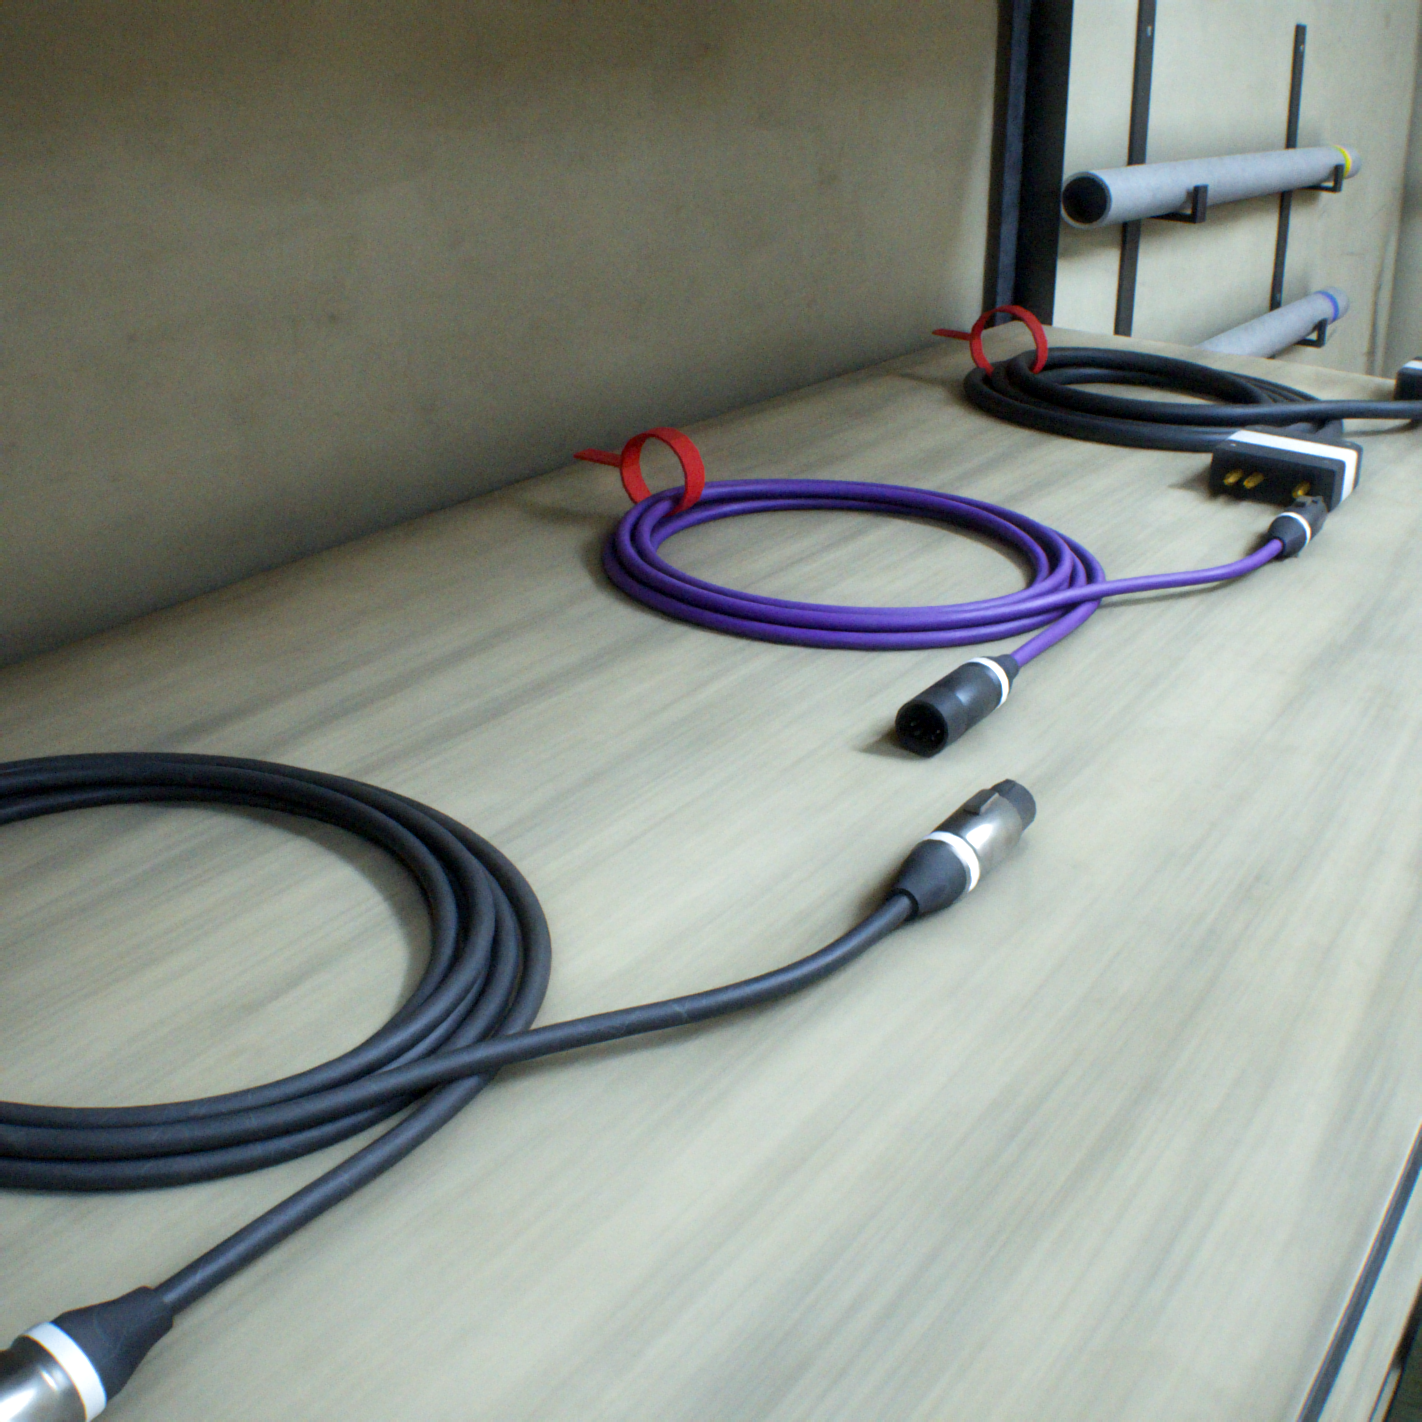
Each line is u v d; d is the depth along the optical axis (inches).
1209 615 26.03
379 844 18.37
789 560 28.02
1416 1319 54.50
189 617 24.97
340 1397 10.81
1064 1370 11.21
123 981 15.57
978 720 21.41
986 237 49.33
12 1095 13.77
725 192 36.89
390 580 26.70
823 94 39.45
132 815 18.82
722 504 30.16
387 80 27.29
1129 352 42.14
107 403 24.10
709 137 35.83
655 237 35.05
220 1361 11.05
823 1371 11.21
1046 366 42.22
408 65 27.61
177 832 18.48
